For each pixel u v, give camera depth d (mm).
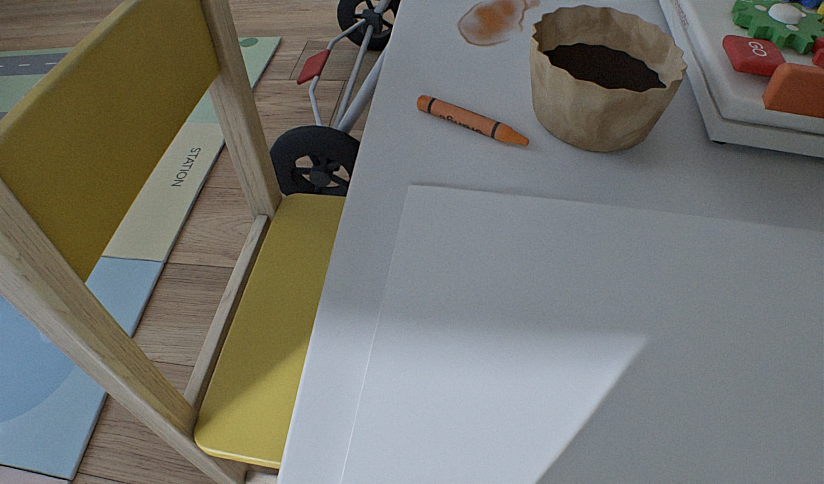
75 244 270
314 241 527
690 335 228
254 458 391
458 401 214
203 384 440
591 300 243
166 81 341
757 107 287
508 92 358
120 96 294
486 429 206
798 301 237
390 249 273
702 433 199
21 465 622
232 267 841
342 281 261
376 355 229
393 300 246
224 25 395
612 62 334
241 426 408
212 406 419
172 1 332
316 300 483
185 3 348
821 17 338
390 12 1375
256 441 400
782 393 207
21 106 228
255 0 1470
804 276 246
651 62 322
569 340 230
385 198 296
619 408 209
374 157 318
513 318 238
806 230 266
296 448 209
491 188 299
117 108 293
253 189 531
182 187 949
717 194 293
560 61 334
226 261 848
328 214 550
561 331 233
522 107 347
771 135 299
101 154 284
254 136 482
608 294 244
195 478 627
